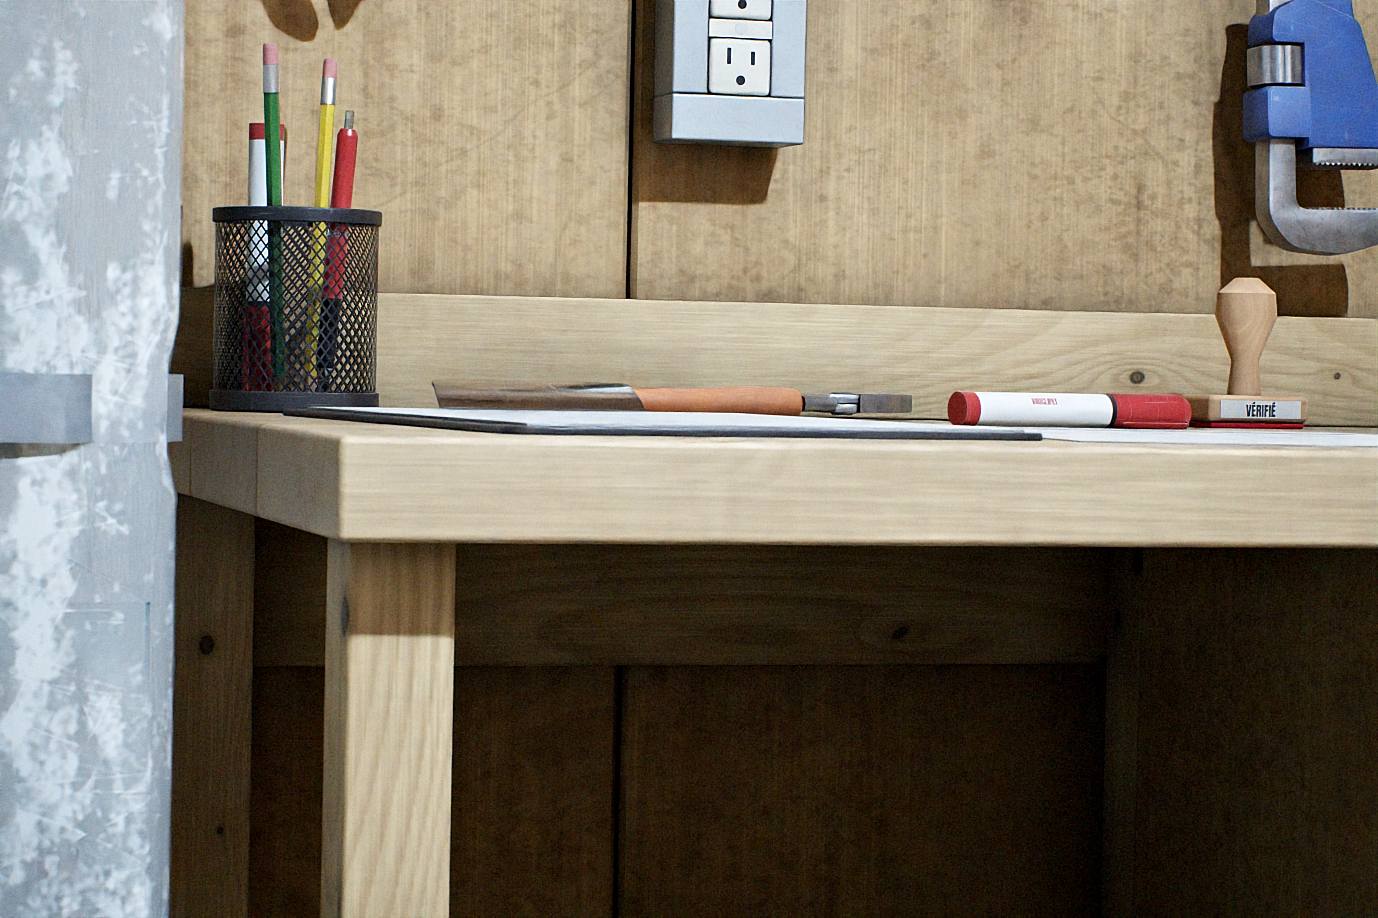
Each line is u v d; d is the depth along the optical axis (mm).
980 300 1903
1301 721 1679
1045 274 1913
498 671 1835
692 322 1837
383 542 1287
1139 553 1866
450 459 1262
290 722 1805
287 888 1808
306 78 1797
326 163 1745
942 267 1897
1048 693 1921
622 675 1857
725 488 1291
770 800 1879
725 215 1862
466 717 1831
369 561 1285
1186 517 1342
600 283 1844
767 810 1879
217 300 1720
